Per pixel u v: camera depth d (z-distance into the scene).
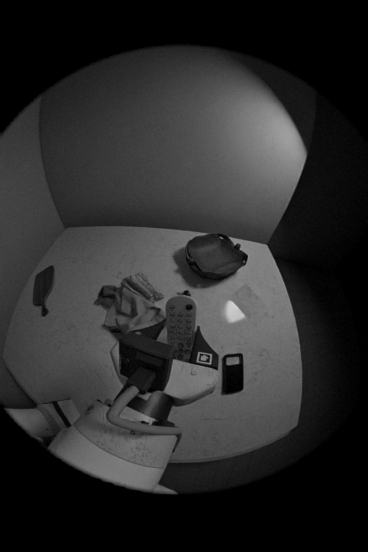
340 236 1.260
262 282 0.672
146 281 0.586
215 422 0.239
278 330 0.489
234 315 0.542
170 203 0.953
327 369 0.669
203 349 0.150
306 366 0.833
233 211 0.951
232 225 1.057
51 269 0.571
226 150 0.584
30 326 0.338
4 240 0.326
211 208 0.958
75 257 0.679
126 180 0.793
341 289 1.693
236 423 0.223
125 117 0.387
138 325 0.445
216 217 1.017
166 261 0.712
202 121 0.437
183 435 0.198
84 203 0.918
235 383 0.342
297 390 0.263
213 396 0.319
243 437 0.161
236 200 0.871
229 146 0.556
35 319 0.375
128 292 0.513
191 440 0.180
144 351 0.066
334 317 1.229
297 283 1.703
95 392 0.271
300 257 1.946
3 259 0.339
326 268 2.039
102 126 0.404
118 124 0.423
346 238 1.214
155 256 0.730
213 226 1.090
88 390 0.267
